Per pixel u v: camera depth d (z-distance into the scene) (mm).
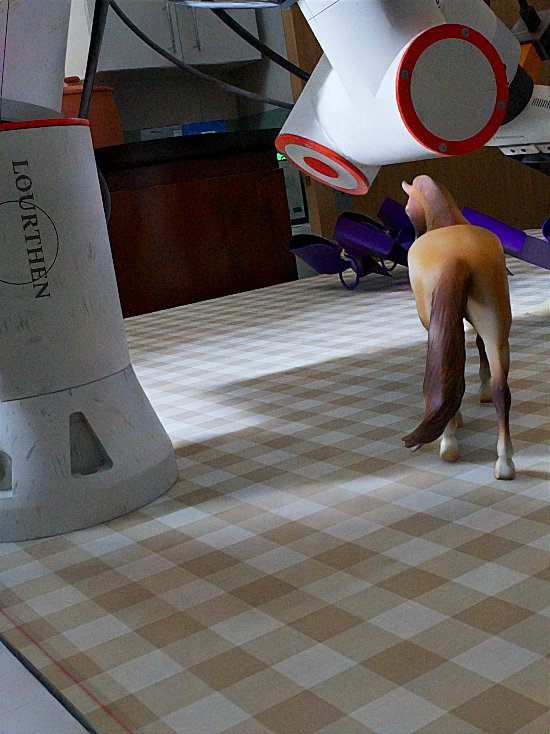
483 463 513
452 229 491
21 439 498
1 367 495
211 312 1275
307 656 337
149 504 527
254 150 1609
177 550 454
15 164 481
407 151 606
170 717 310
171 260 1489
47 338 499
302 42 1904
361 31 574
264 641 352
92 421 512
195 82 3494
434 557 403
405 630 345
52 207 494
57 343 501
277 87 3344
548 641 322
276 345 959
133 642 366
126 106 3361
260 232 1631
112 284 538
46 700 338
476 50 584
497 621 341
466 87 585
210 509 504
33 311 494
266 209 1645
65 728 318
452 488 482
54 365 502
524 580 370
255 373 837
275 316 1155
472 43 582
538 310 930
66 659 360
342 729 289
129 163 1450
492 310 467
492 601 357
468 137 590
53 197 494
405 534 433
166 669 342
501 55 733
